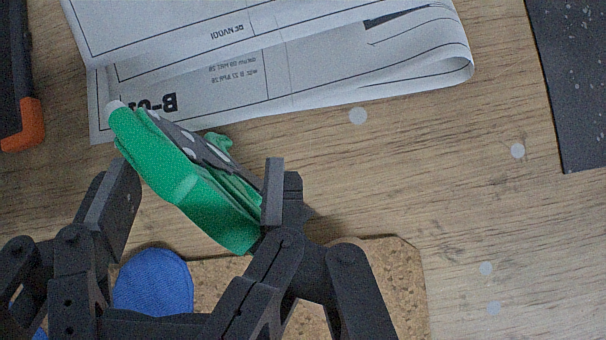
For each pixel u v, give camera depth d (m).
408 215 0.314
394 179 0.316
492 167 0.307
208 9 0.302
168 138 0.162
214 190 0.155
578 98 0.296
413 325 0.305
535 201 0.301
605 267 0.291
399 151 0.316
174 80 0.340
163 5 0.307
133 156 0.161
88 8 0.316
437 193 0.311
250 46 0.315
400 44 0.291
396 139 0.317
